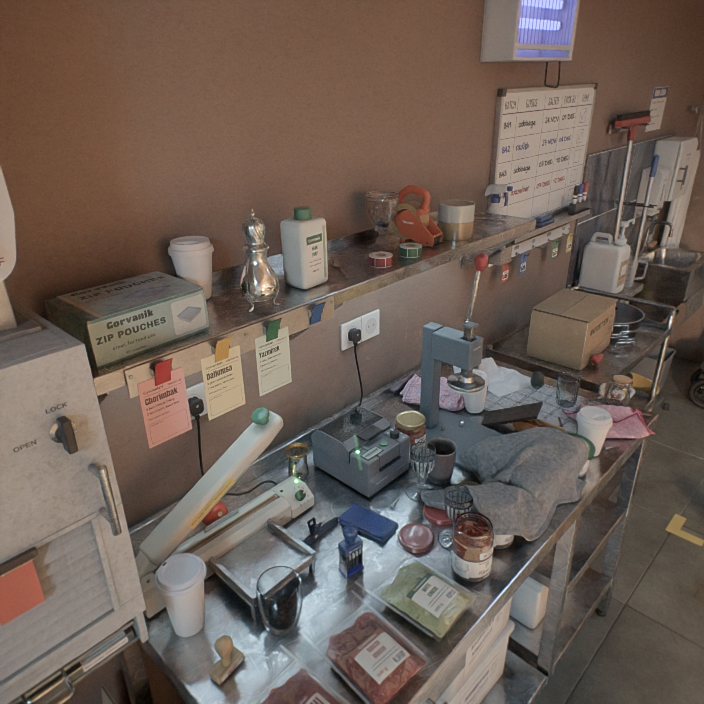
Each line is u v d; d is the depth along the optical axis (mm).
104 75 1024
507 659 1781
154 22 1061
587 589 2016
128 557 859
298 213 1219
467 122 1851
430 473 1493
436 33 1625
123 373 934
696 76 3326
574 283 2861
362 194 1587
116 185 1091
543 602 1854
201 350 1028
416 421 1546
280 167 1357
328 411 1746
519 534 1219
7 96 930
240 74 1215
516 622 1898
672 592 2248
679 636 2076
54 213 1026
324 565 1258
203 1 1116
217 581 1225
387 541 1320
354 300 1689
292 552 1242
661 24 2752
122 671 1441
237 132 1247
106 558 829
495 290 2310
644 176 3105
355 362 1776
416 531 1331
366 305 1737
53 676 857
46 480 732
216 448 1458
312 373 1644
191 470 1418
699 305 3369
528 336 2423
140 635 943
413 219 1563
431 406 1685
